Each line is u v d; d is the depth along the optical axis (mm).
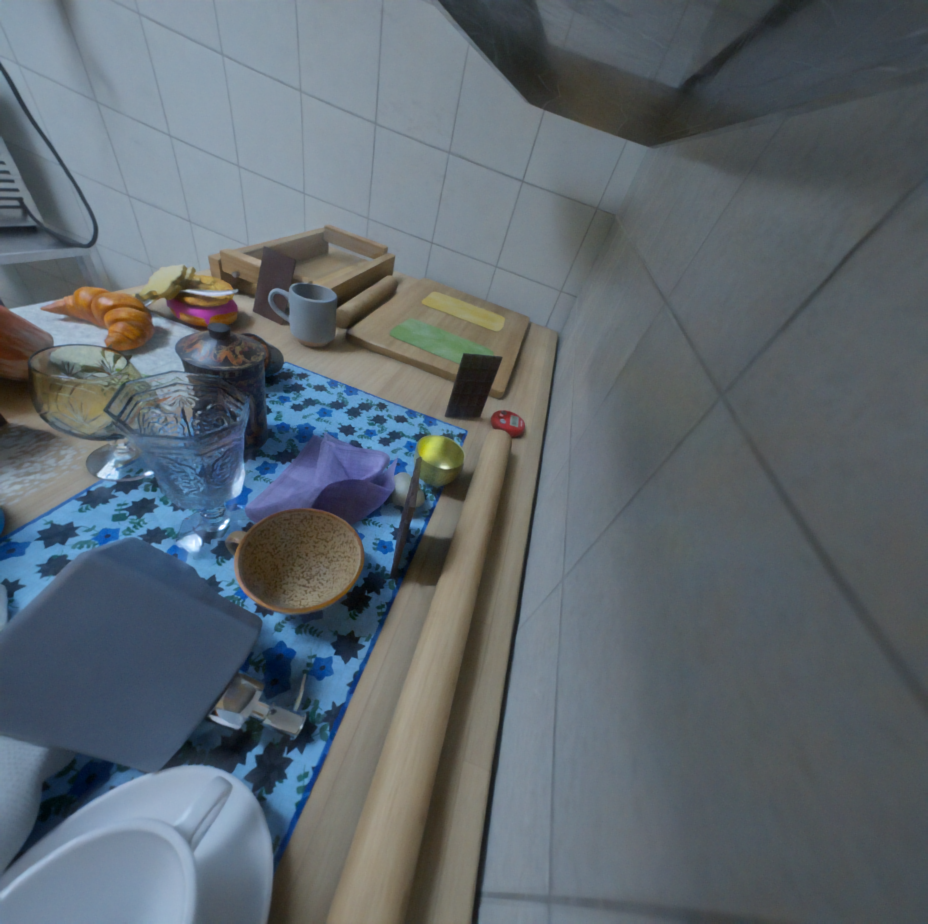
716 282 276
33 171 1306
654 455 266
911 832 91
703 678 153
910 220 151
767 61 348
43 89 1153
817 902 102
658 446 265
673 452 242
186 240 1300
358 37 898
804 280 189
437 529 482
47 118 1196
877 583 111
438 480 504
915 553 106
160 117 1105
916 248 143
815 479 140
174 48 1008
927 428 115
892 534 112
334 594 356
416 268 1159
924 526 107
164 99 1077
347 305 794
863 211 174
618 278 622
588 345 654
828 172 209
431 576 432
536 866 220
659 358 324
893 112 185
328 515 385
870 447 127
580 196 954
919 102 174
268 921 238
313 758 291
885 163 175
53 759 237
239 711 263
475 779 308
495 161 956
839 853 100
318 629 358
